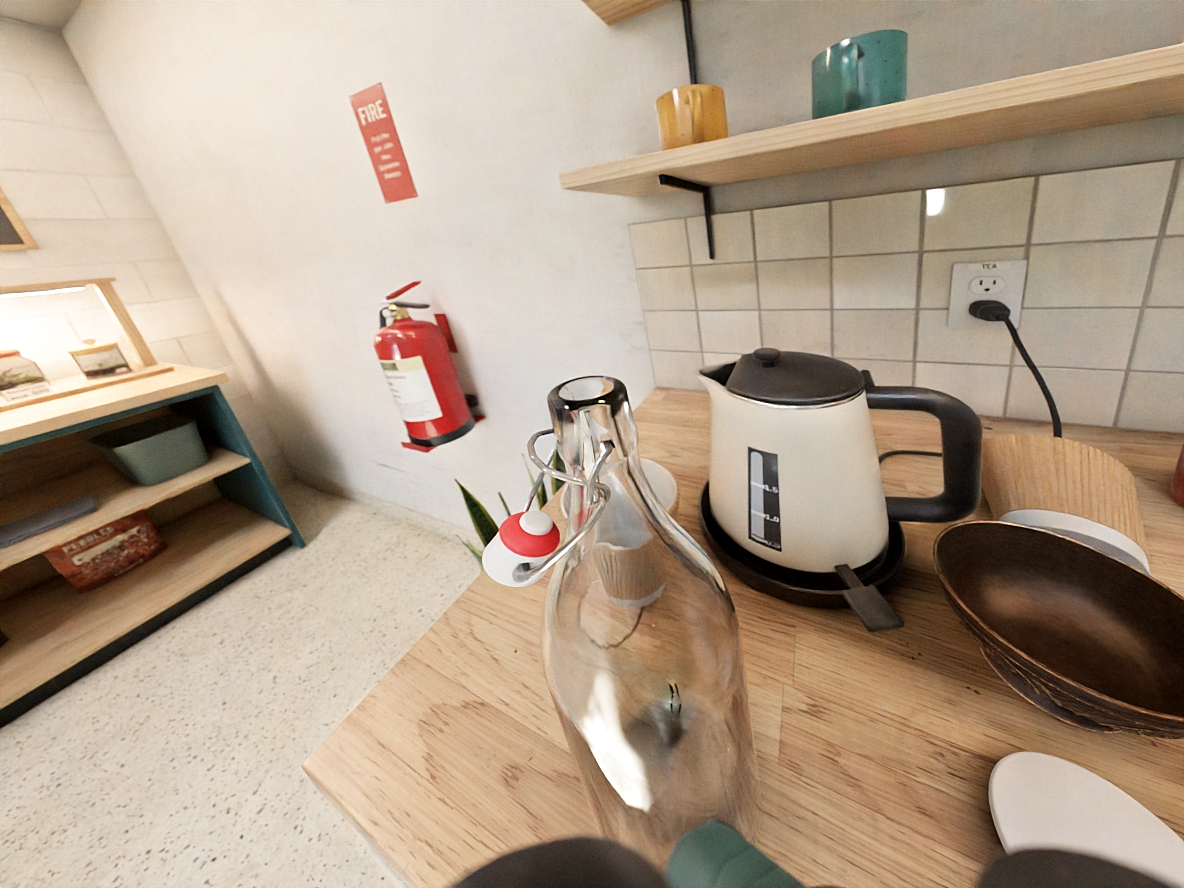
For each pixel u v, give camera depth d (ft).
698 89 1.293
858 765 0.676
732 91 1.732
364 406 4.262
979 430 0.895
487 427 3.414
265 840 2.229
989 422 1.677
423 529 4.652
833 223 1.714
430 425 2.877
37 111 4.124
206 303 5.166
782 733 0.729
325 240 3.483
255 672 3.179
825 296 1.832
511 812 0.663
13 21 4.012
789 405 0.900
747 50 1.656
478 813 0.666
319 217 3.400
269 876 2.095
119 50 3.869
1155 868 0.511
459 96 2.353
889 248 1.656
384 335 2.702
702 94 1.347
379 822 0.667
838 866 0.574
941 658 0.823
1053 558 0.858
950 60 1.406
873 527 0.972
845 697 0.774
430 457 4.029
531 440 0.455
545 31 1.995
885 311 1.748
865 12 1.458
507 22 2.064
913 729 0.716
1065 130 1.306
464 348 3.170
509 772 0.714
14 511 3.586
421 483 4.317
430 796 0.693
